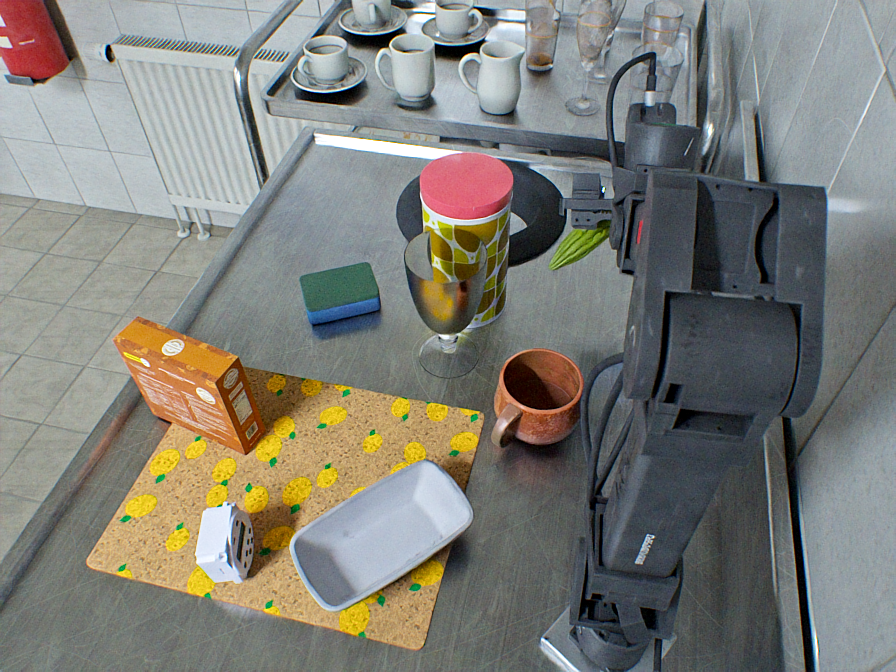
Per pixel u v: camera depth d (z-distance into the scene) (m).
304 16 1.799
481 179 0.787
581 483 0.743
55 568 0.685
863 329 0.511
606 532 0.514
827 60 0.708
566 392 0.802
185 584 0.669
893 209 0.494
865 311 0.513
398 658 0.626
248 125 1.276
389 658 0.626
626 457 0.448
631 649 0.562
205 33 1.897
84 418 1.887
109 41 1.985
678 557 0.488
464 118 1.252
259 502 0.727
